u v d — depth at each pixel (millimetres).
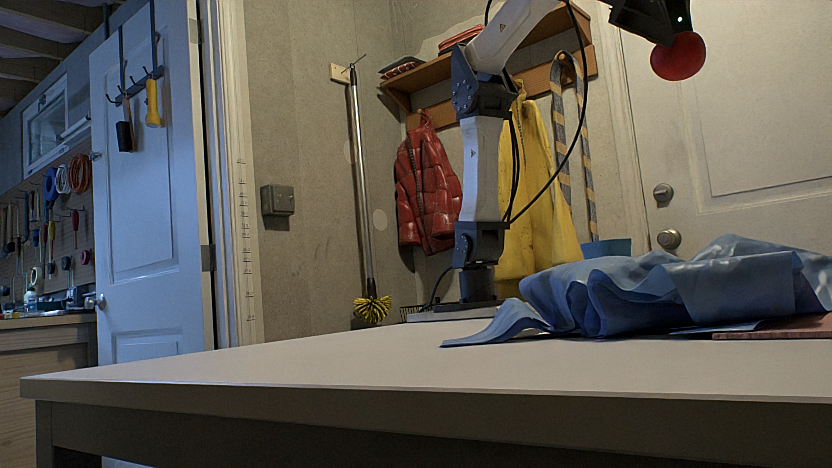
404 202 2402
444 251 2283
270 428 325
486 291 1009
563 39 2068
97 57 2456
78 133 2879
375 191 2380
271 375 353
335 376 315
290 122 2082
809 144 1581
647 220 1868
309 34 2222
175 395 373
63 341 2489
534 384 224
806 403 158
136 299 2149
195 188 1887
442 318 967
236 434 346
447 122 2379
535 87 2116
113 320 2278
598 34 1983
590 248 838
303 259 2035
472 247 999
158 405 387
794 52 1610
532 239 1998
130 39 2245
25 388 551
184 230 1927
